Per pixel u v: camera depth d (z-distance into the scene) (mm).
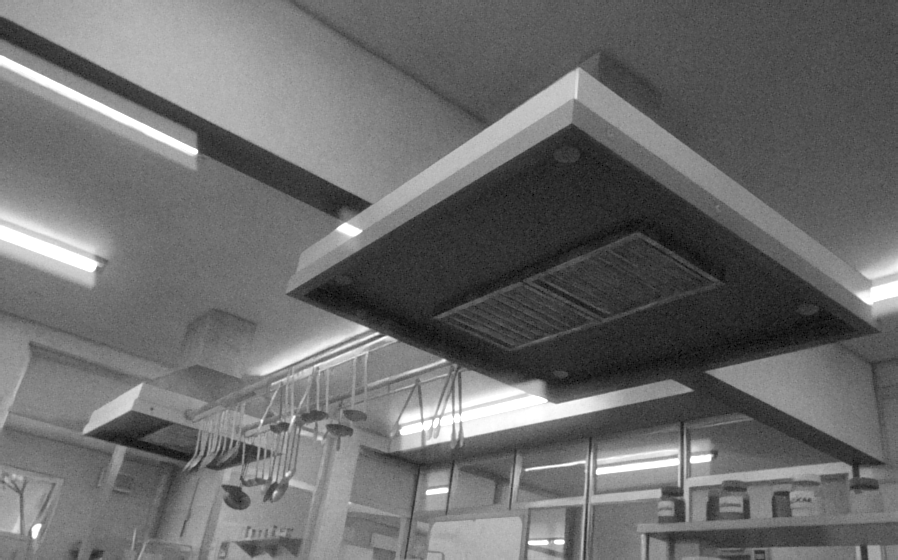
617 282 2444
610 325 2797
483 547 6087
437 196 2088
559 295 2548
